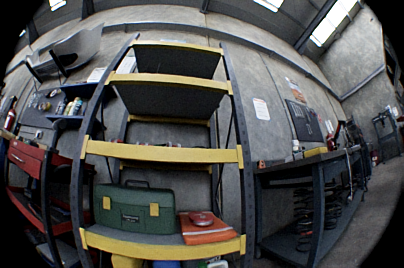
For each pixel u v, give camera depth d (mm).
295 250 429
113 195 428
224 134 1136
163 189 641
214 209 812
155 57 854
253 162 1062
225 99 1306
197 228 472
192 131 1071
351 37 1677
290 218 942
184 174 917
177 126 1055
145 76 568
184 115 1012
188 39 1670
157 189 616
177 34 1683
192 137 1050
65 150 672
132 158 413
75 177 305
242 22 3036
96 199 387
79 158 340
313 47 3622
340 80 3097
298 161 539
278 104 1544
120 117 951
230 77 713
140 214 429
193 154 479
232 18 2983
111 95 965
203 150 495
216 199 832
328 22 2069
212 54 826
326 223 540
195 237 378
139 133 947
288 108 1574
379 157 1258
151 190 543
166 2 2481
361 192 606
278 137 1302
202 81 640
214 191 868
